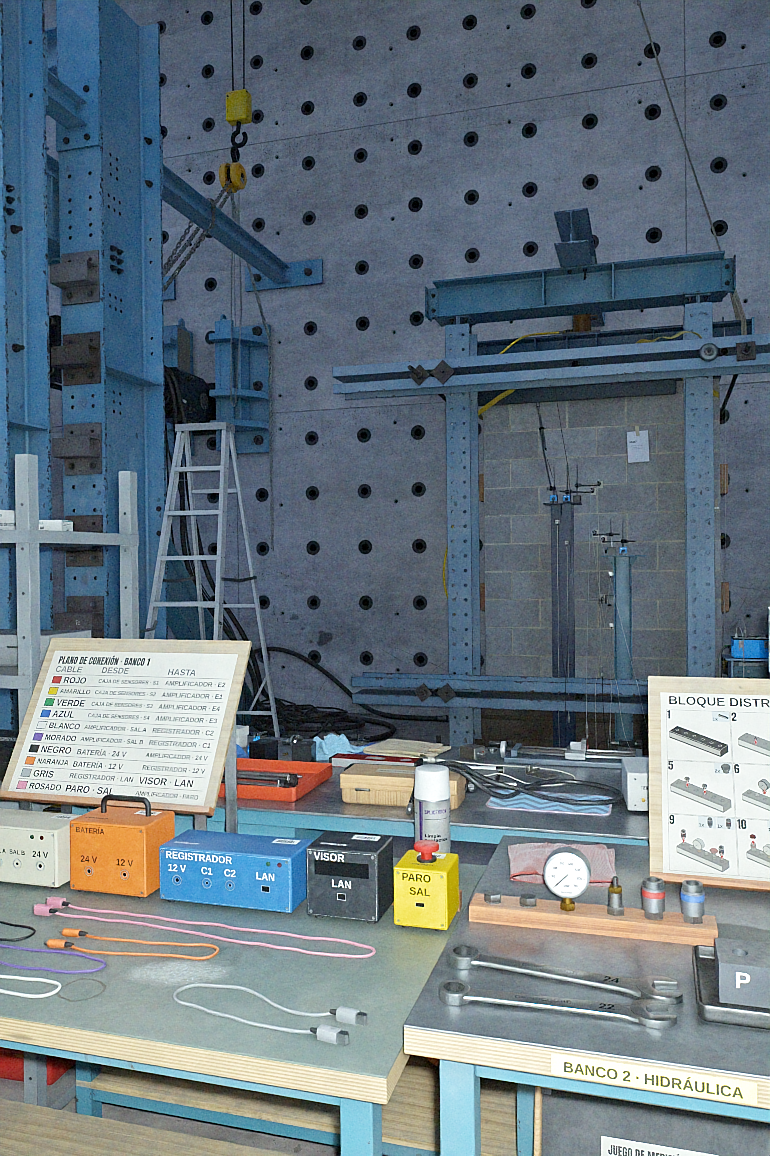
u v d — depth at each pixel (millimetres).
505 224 7572
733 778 1416
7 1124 1838
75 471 5231
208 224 6706
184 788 1625
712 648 5588
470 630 6027
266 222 8199
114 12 5558
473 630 6325
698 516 5603
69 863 1579
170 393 7088
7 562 4397
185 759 1654
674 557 6032
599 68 7337
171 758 1662
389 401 7882
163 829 1553
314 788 1996
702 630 5604
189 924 1399
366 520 7955
